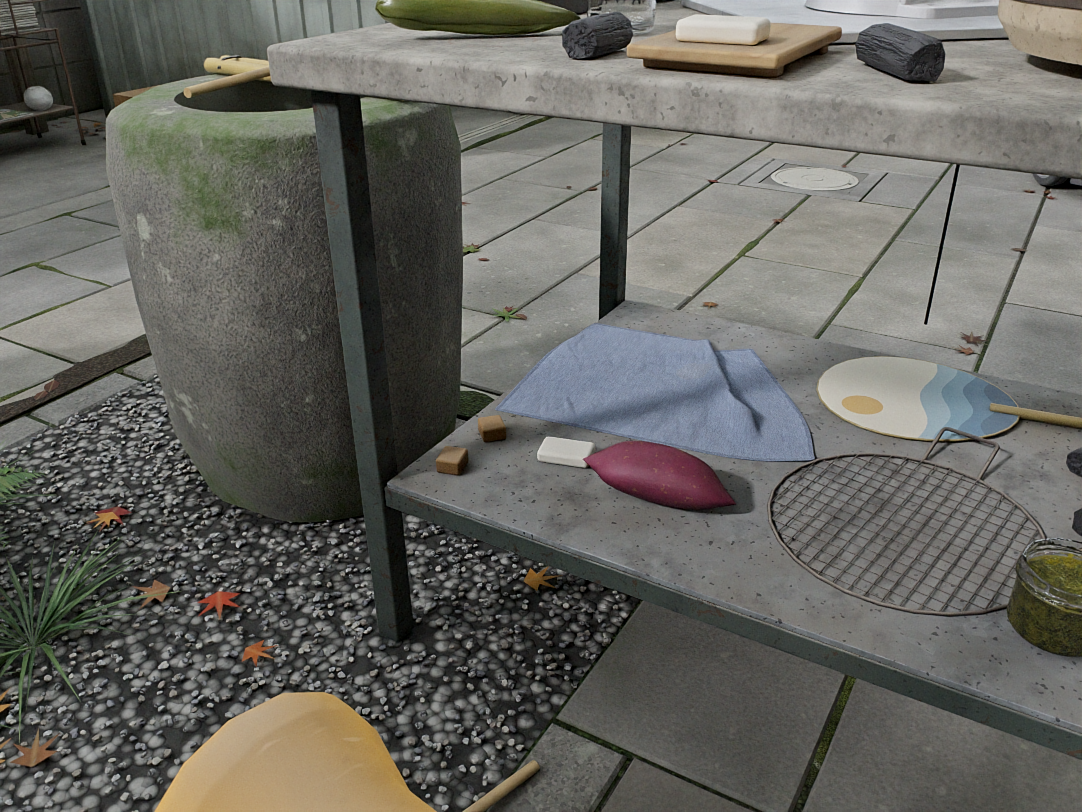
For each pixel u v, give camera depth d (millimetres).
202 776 121
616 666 1086
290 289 1157
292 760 124
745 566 878
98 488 1432
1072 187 2765
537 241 2397
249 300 1153
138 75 3602
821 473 1015
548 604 1187
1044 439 1070
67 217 2632
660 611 1167
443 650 1118
